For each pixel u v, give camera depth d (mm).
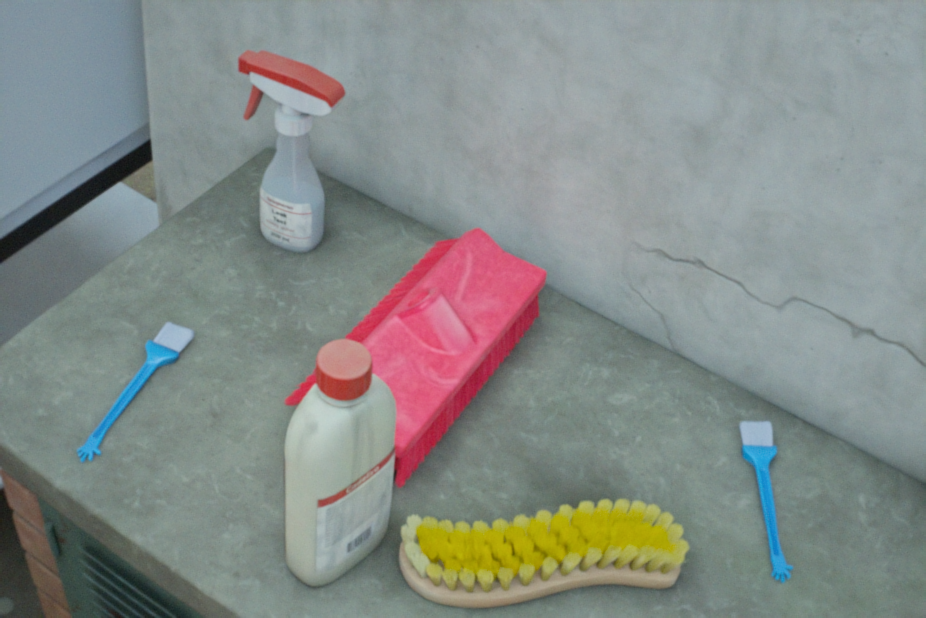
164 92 1383
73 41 1338
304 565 918
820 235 992
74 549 1117
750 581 978
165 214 1524
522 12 1036
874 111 897
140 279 1161
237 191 1265
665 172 1049
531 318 1158
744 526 1017
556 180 1126
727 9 922
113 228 2124
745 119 971
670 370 1140
